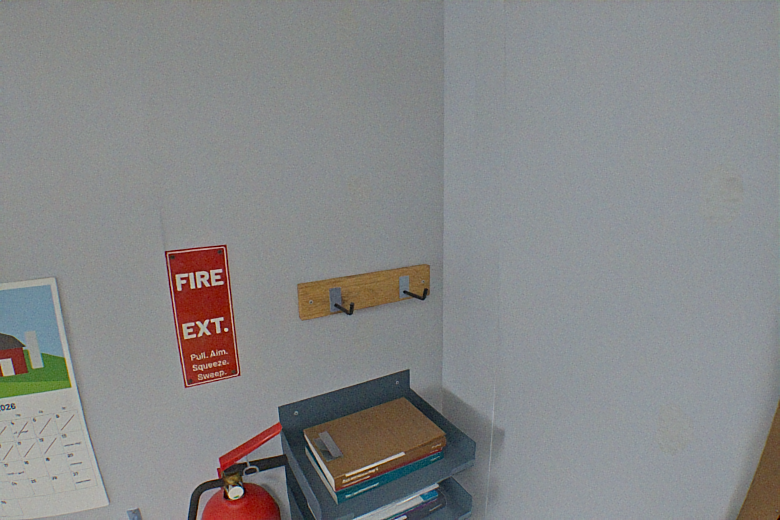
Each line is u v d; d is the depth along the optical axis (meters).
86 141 0.568
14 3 0.479
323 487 0.707
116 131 0.587
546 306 0.688
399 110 0.817
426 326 0.944
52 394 0.593
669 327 0.506
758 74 0.377
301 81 0.713
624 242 0.552
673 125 0.472
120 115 0.585
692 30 0.431
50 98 0.535
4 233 0.532
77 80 0.548
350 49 0.746
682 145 0.466
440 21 0.828
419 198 0.876
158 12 0.584
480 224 0.809
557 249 0.655
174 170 0.639
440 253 0.929
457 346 0.926
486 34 0.730
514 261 0.742
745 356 0.424
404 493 0.690
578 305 0.631
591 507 0.636
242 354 0.743
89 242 0.594
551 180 0.650
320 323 0.810
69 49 0.535
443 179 0.898
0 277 0.537
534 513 0.757
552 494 0.712
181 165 0.642
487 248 0.800
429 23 0.816
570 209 0.625
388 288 0.853
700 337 0.470
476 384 0.879
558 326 0.670
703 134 0.442
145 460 0.683
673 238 0.490
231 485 0.645
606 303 0.587
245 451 0.661
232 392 0.745
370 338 0.874
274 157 0.713
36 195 0.547
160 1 0.582
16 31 0.491
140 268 0.636
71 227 0.578
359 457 0.705
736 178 0.416
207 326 0.702
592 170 0.583
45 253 0.565
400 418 0.818
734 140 0.412
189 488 0.730
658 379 0.524
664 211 0.497
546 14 0.611
